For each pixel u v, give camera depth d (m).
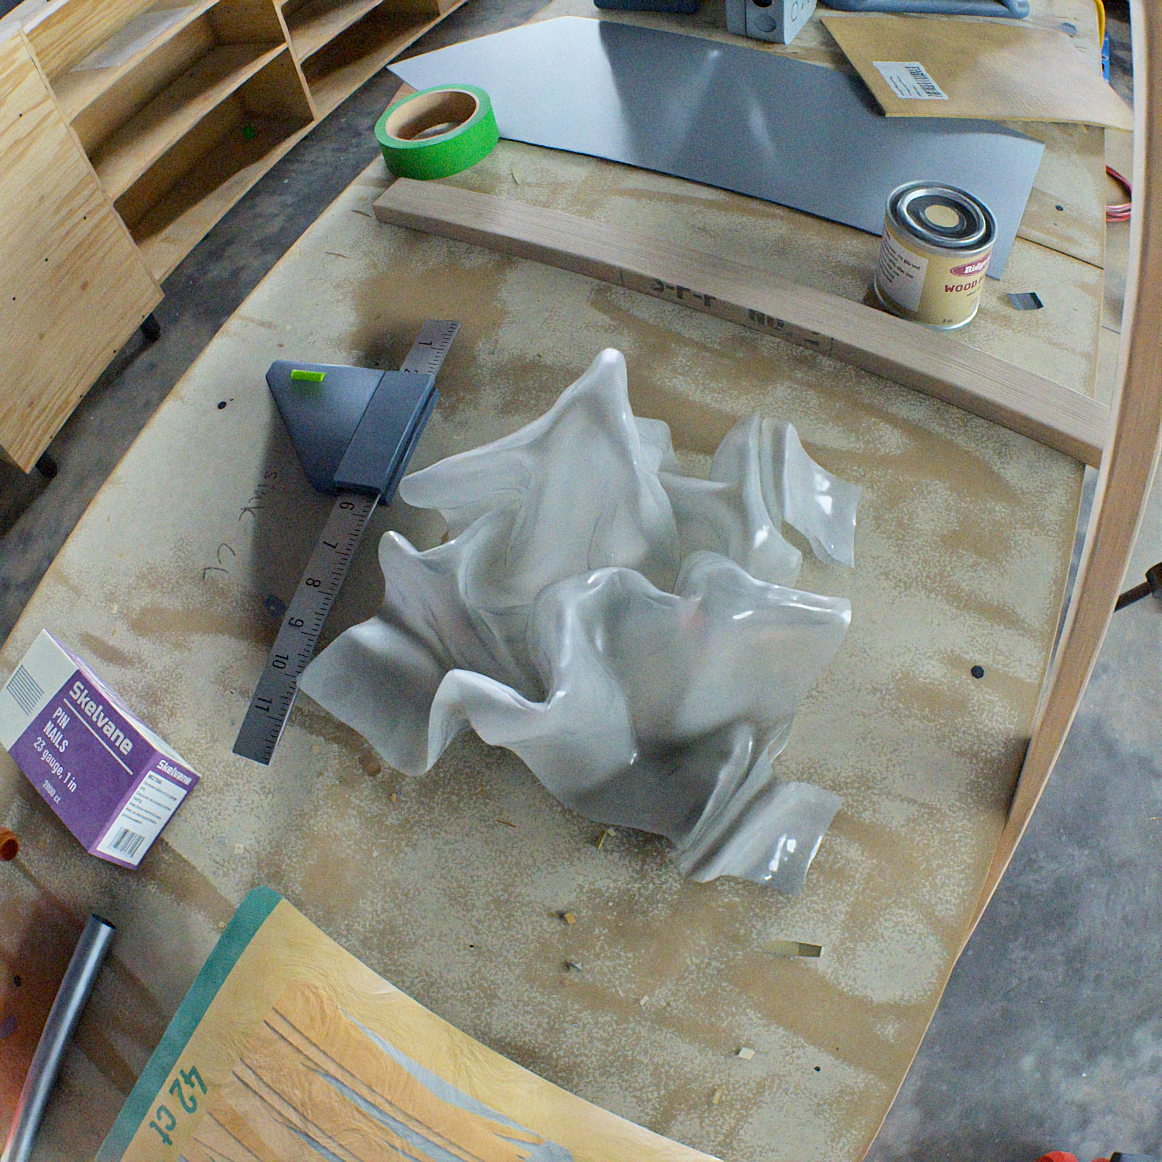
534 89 0.724
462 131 0.641
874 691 0.430
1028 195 0.601
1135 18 0.109
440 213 0.616
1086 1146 0.959
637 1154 0.299
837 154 0.637
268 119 2.291
